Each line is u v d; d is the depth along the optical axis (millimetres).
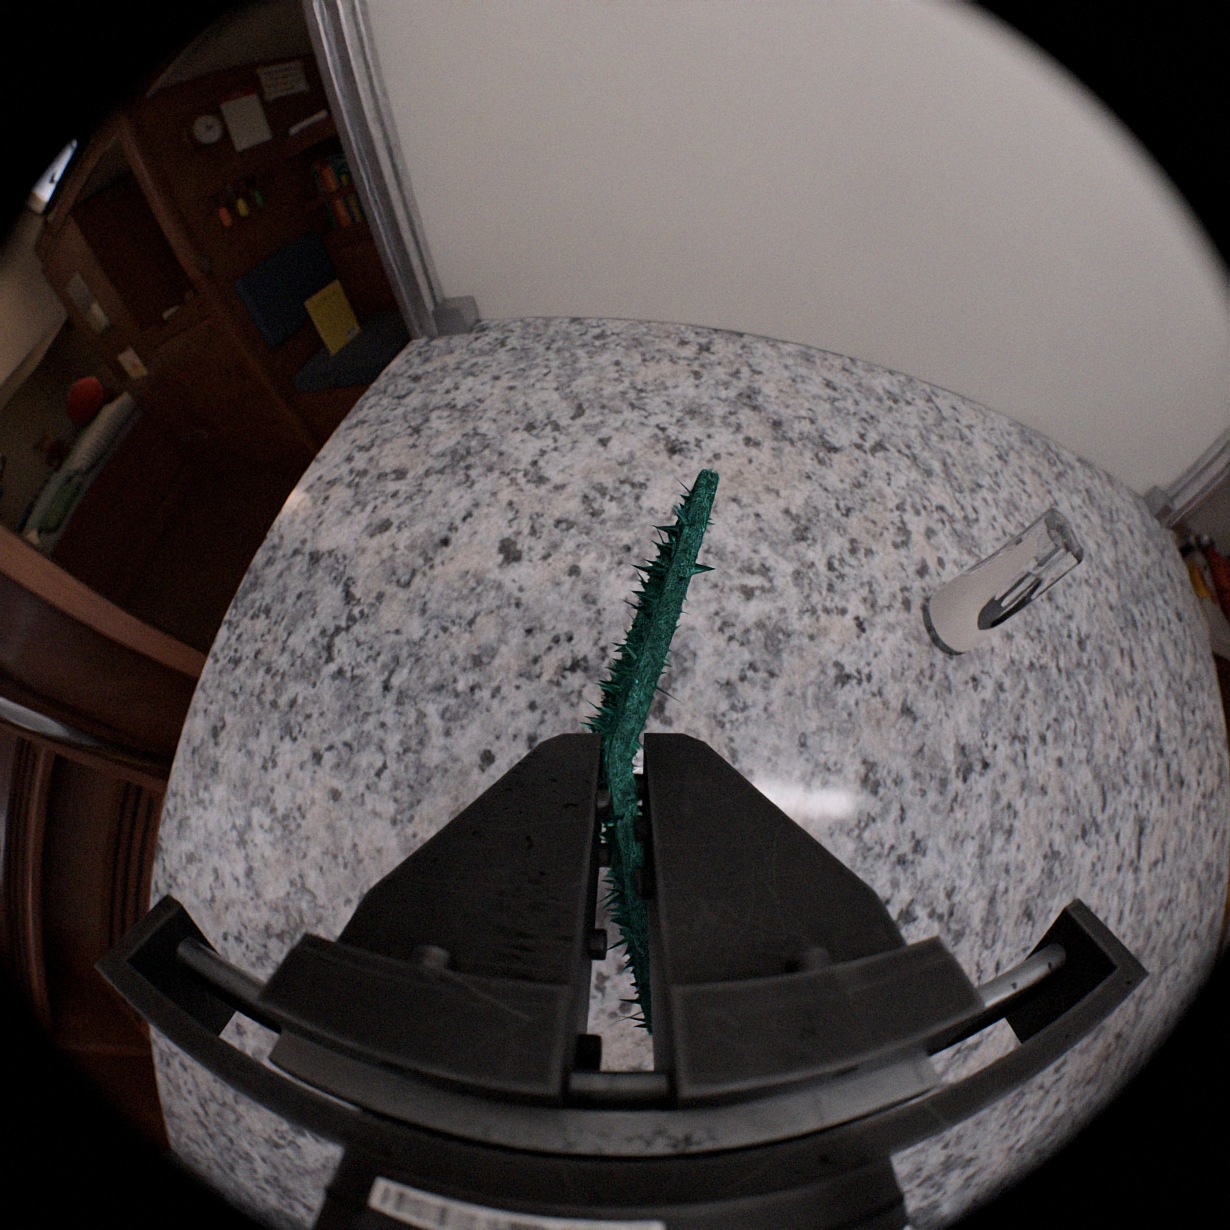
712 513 267
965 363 302
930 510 265
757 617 234
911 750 192
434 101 173
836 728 203
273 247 702
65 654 364
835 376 341
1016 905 136
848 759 195
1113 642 200
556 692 221
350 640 240
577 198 272
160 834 174
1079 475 290
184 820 181
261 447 1321
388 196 241
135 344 738
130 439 1095
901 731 198
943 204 174
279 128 443
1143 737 158
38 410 931
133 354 779
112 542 1121
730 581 245
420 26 94
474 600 247
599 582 249
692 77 148
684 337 371
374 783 200
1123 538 249
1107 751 164
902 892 158
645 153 222
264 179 525
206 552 1316
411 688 224
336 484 304
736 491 275
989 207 151
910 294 268
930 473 282
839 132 158
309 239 788
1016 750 181
